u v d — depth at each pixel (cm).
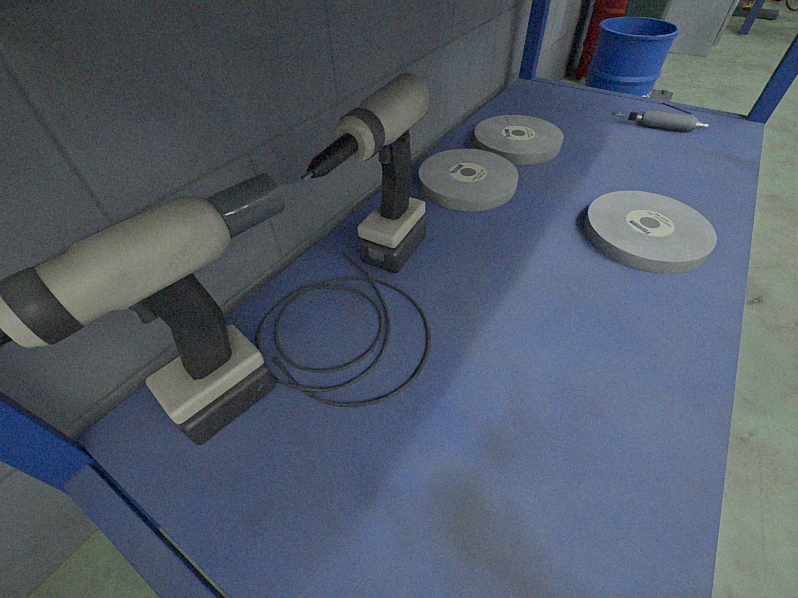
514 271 64.4
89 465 45.0
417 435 46.2
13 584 52.2
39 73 35.1
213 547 39.1
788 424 68.6
